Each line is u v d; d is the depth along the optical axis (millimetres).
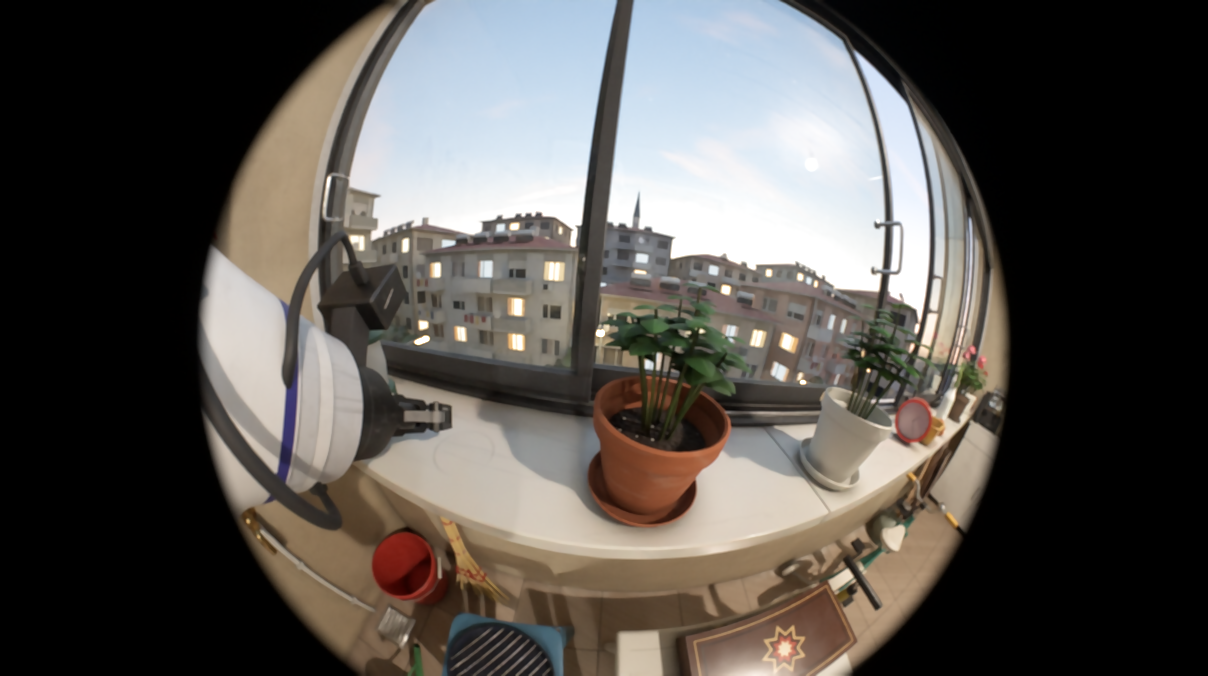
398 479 158
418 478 170
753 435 311
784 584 483
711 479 228
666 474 136
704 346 131
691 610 489
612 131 218
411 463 184
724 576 553
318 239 246
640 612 505
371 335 193
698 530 164
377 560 324
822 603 157
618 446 147
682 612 487
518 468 224
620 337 164
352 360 80
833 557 494
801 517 152
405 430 148
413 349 337
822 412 224
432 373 343
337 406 59
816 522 150
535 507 180
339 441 57
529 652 190
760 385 362
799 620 149
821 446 208
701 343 134
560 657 191
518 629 240
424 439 225
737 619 236
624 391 237
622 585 557
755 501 189
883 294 278
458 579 462
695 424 214
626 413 224
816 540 512
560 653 201
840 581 239
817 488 185
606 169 237
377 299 106
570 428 308
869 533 492
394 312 130
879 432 131
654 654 191
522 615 446
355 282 100
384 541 396
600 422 162
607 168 237
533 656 182
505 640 204
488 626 221
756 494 198
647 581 536
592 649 351
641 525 159
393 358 343
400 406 130
